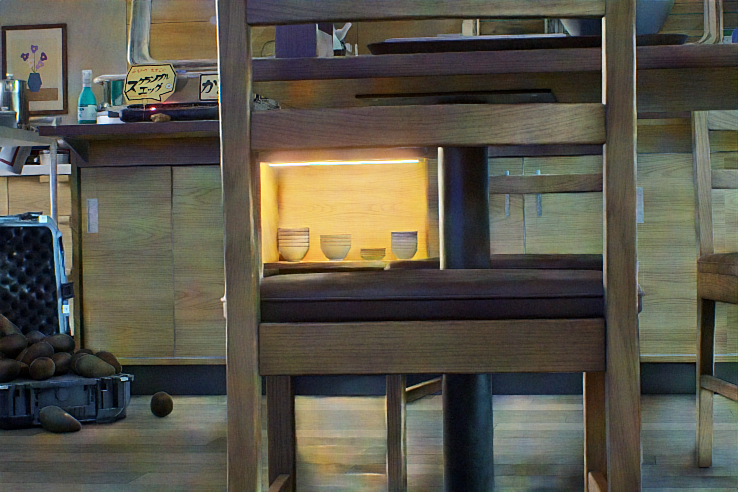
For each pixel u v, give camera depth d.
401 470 3.041
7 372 4.258
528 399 4.788
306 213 5.227
